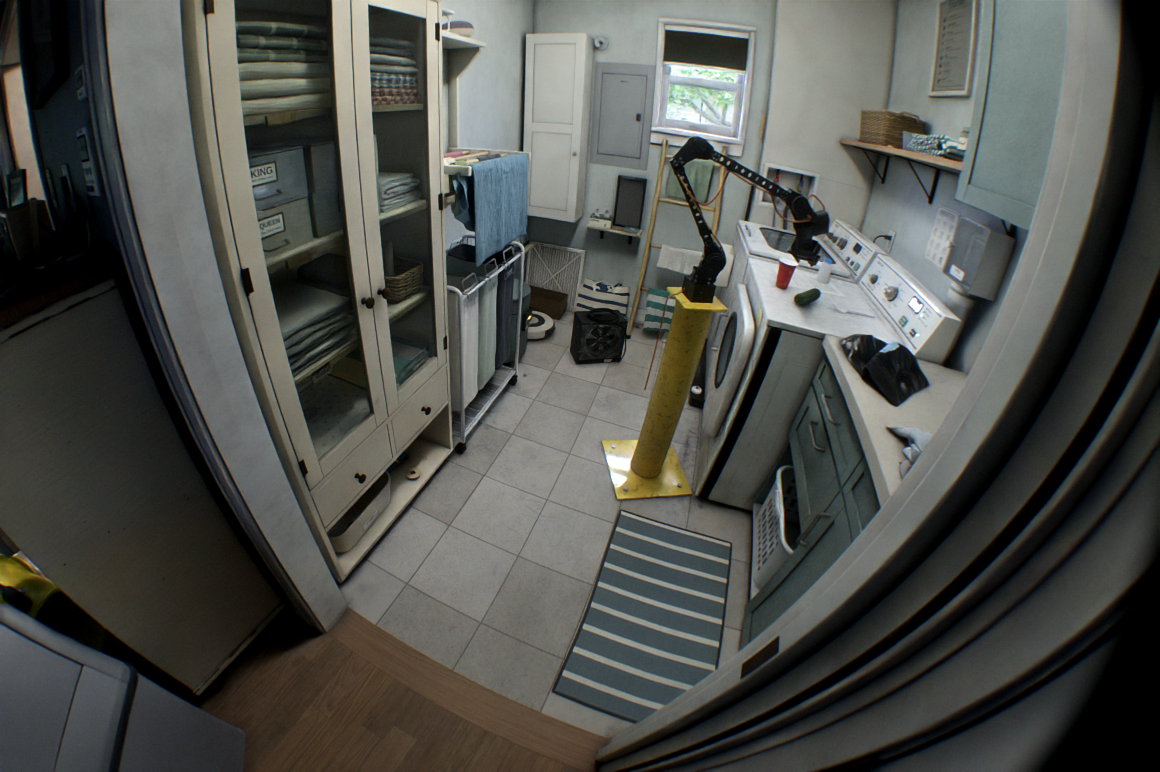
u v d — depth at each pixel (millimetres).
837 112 1741
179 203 546
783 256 1676
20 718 252
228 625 910
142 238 504
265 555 904
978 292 777
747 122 2117
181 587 767
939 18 911
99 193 489
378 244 1089
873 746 141
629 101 2415
